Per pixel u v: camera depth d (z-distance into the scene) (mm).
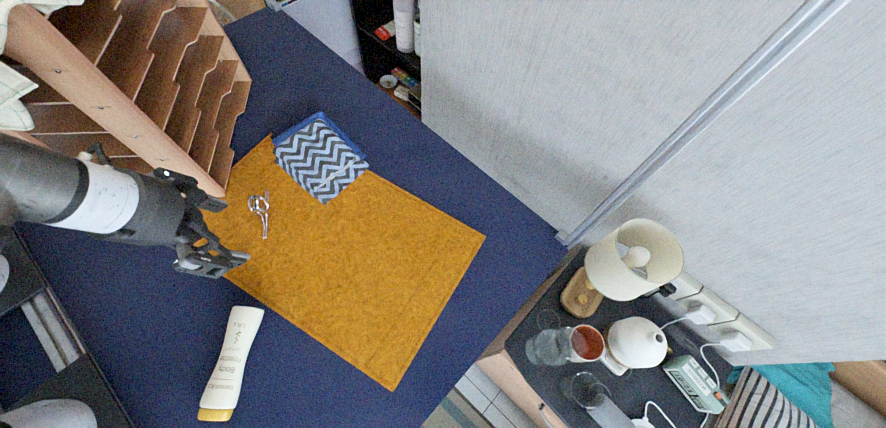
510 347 806
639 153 640
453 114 991
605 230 854
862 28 355
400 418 527
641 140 620
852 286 529
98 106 445
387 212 677
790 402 856
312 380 542
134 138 505
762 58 280
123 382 525
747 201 557
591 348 801
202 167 616
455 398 1237
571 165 788
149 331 559
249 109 775
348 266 624
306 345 564
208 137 647
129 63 485
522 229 684
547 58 646
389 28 1169
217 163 689
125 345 548
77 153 546
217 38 688
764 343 697
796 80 418
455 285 620
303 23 1108
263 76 822
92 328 556
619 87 583
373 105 803
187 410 514
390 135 767
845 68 382
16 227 622
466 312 604
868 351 579
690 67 489
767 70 279
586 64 598
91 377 494
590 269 724
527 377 779
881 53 357
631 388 783
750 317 710
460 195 710
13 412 429
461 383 1263
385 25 1176
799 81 416
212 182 625
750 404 837
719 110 323
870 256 485
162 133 506
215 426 507
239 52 853
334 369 551
